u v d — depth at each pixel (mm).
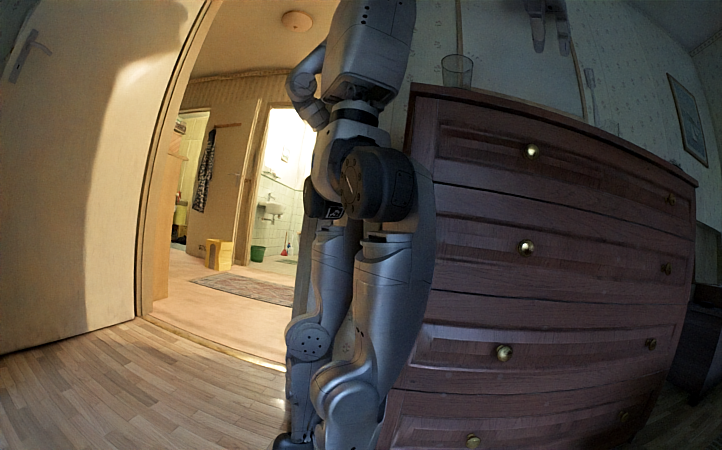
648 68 779
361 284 358
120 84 778
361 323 357
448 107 487
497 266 472
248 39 2477
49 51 346
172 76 1107
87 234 767
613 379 413
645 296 409
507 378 458
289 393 545
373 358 353
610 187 439
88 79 604
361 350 378
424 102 493
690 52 631
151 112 1015
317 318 569
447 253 489
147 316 1147
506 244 469
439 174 487
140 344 866
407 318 353
